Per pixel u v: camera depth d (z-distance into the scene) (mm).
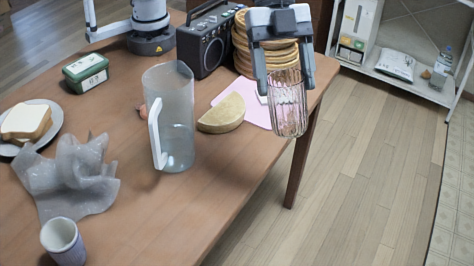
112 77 973
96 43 1127
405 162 1763
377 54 2351
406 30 2290
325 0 2137
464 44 2085
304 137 1249
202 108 884
